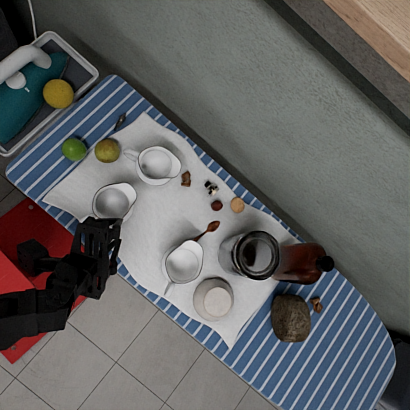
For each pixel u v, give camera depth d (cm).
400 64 25.8
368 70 50.2
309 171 82.6
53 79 75.7
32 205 154.7
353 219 86.5
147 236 78.8
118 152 76.8
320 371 82.4
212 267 80.9
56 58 77.8
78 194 76.9
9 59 66.7
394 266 91.4
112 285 157.6
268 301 82.6
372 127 58.3
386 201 71.7
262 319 81.5
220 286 75.9
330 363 83.3
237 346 79.0
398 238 79.6
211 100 87.5
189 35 72.4
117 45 98.9
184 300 78.1
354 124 60.5
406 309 108.2
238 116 84.7
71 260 51.4
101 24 95.4
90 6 91.5
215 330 78.4
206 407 157.4
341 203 84.3
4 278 72.0
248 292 81.8
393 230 78.4
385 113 54.2
